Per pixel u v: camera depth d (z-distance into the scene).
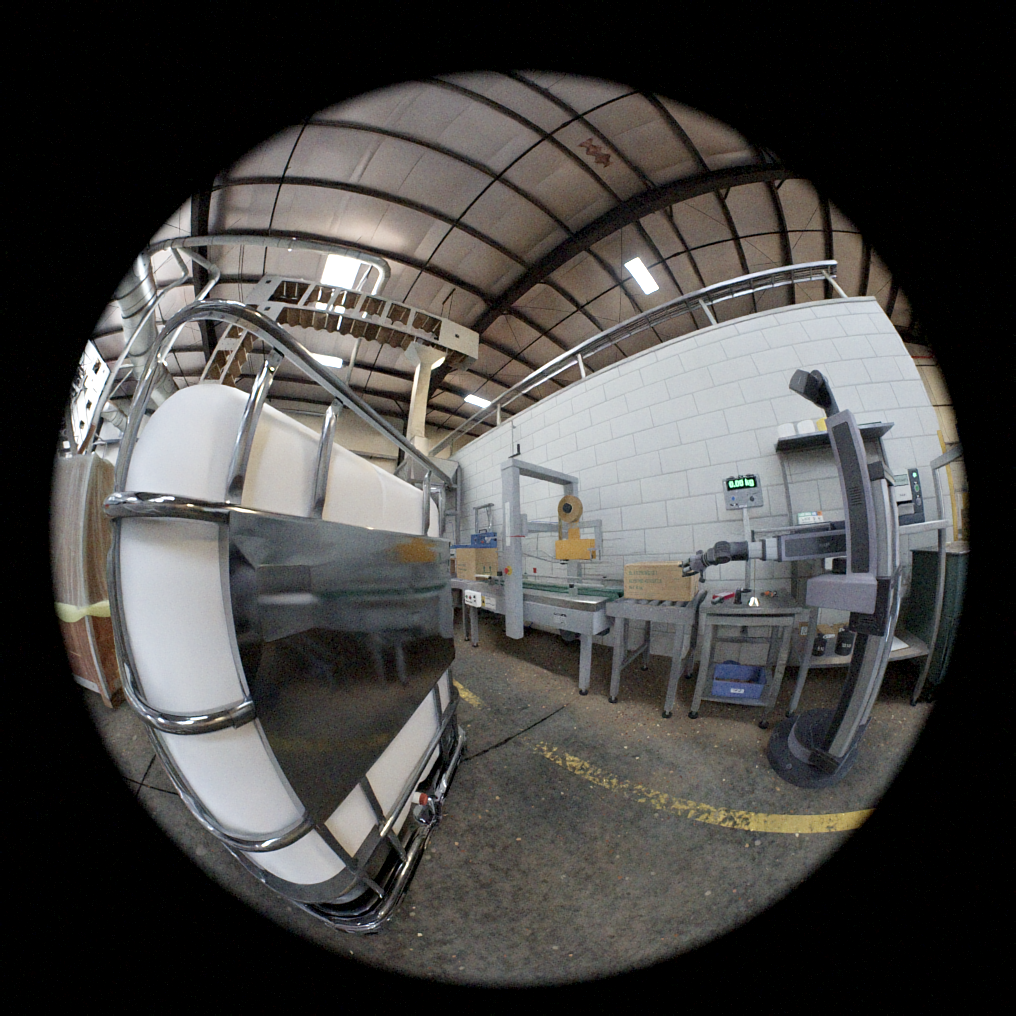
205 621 0.125
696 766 0.540
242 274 1.804
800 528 0.524
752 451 1.216
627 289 4.933
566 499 1.842
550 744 0.899
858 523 0.257
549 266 4.030
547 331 6.593
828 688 0.464
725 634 1.321
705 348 1.366
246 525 0.172
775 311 0.762
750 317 0.963
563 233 3.362
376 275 3.985
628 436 2.016
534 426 2.929
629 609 1.197
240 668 0.137
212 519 0.133
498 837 0.401
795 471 0.967
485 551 2.627
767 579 1.130
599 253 3.849
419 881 0.194
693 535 1.593
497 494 3.443
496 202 2.491
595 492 2.288
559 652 2.055
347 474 0.402
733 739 0.588
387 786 0.337
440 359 4.796
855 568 0.263
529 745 0.903
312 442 0.318
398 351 7.220
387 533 0.476
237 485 0.169
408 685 0.489
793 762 0.253
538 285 5.134
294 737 0.168
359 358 7.026
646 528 1.898
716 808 0.301
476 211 2.706
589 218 2.793
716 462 1.442
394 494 0.582
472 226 3.142
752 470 1.229
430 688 0.607
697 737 0.705
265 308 2.078
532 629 2.778
